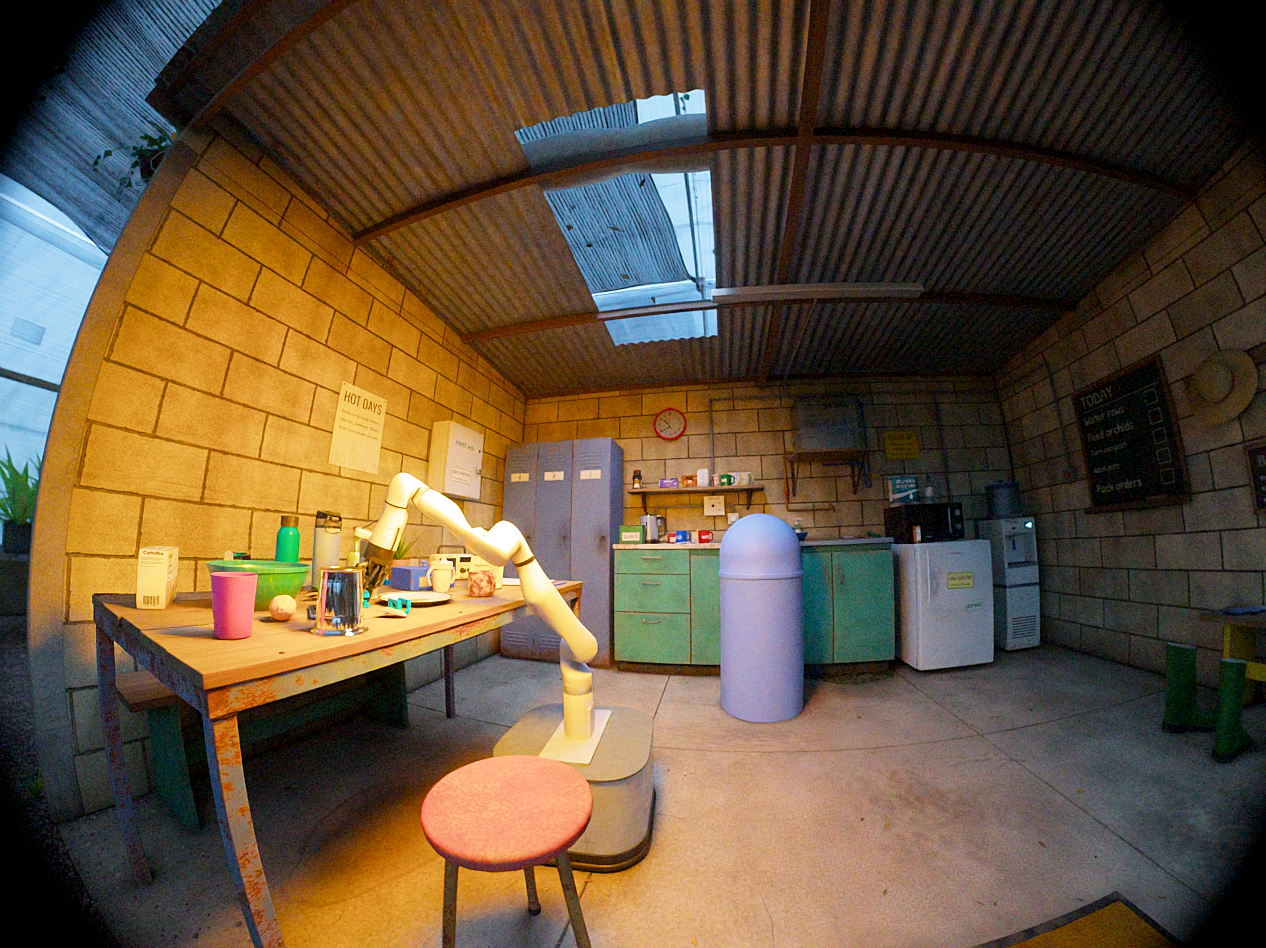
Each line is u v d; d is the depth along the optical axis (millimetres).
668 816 1012
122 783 377
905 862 684
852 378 2923
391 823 845
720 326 2472
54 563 469
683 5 777
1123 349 1399
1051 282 1643
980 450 2612
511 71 957
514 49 890
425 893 624
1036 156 951
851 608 2203
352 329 1601
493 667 2430
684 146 1220
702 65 957
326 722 1312
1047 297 1764
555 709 1238
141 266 668
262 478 1175
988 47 693
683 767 1302
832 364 2876
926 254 1667
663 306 2235
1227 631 689
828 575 2267
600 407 3306
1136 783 600
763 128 1170
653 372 3117
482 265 1896
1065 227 1258
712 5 772
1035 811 696
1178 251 926
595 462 2770
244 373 1089
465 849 404
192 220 796
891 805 926
